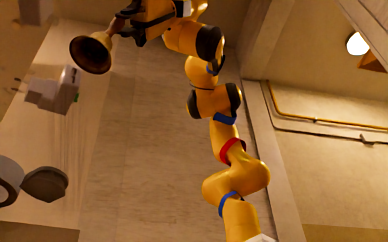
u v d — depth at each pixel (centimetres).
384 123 318.9
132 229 186.6
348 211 231.6
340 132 293.2
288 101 308.5
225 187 114.9
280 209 217.1
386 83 330.1
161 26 80.9
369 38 144.0
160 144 235.7
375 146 290.4
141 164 219.7
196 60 113.7
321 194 237.0
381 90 336.2
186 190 213.3
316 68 312.8
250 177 112.8
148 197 203.4
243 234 100.2
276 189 228.2
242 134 262.5
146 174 215.0
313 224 217.1
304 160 257.7
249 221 103.4
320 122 296.8
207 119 265.6
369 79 325.4
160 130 245.3
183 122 256.9
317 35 288.3
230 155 119.8
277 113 291.8
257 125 271.2
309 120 295.2
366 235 220.6
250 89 304.7
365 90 335.1
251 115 278.5
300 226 211.3
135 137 235.0
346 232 218.6
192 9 89.4
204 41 90.4
